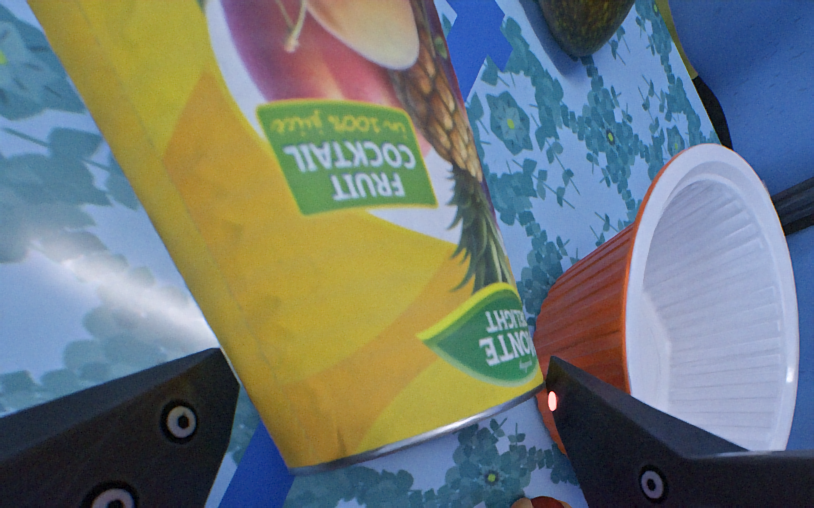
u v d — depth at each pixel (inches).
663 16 14.36
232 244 2.20
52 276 3.21
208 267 2.31
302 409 2.55
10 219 3.06
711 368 8.76
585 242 7.41
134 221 3.50
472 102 5.64
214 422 2.71
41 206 3.15
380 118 2.26
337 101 2.12
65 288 3.26
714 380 8.72
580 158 7.17
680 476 2.36
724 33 8.69
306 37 2.01
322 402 2.51
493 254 3.04
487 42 5.72
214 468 2.72
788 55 9.14
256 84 1.97
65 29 1.98
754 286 7.35
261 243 2.19
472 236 2.80
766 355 7.82
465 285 2.73
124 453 2.01
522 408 6.65
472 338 2.78
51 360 3.24
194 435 2.50
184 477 2.44
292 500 4.47
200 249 2.27
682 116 9.35
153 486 2.20
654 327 9.03
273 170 2.08
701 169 4.80
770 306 7.38
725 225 6.41
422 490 5.53
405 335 2.49
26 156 3.09
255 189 2.10
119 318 3.48
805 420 9.52
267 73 1.98
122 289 3.48
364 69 2.19
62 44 2.05
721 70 9.60
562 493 7.45
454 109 2.79
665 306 8.79
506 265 3.31
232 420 2.96
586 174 7.30
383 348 2.45
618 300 4.52
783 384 7.61
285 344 2.39
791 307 7.27
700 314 8.41
